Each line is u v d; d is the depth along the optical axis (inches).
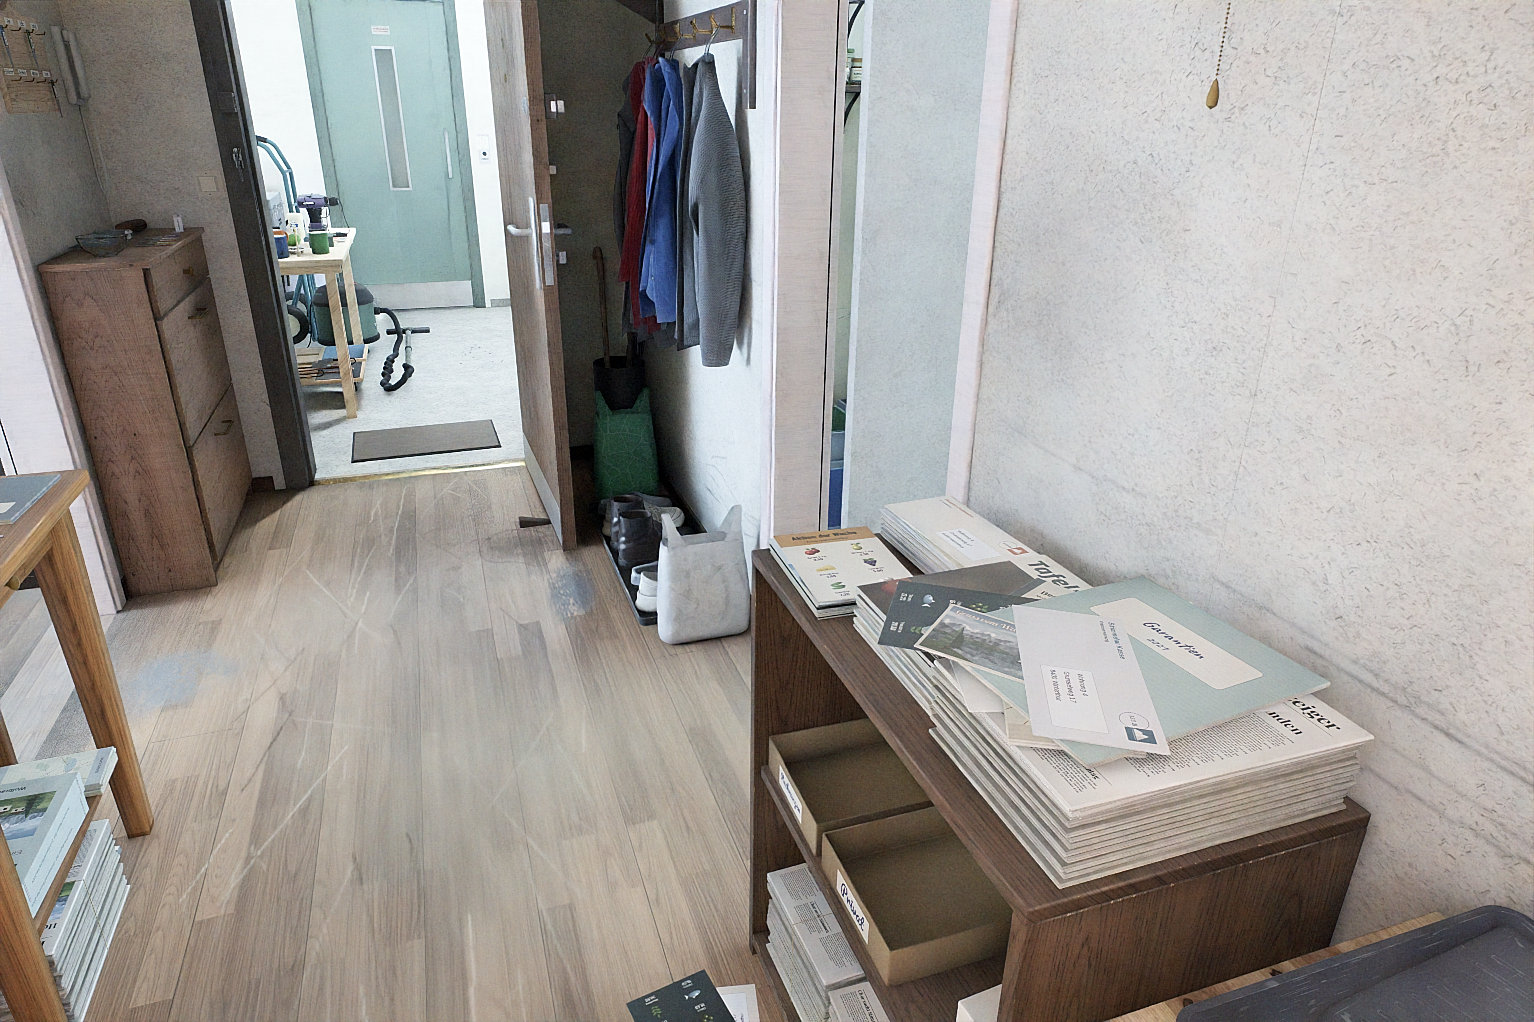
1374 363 34.15
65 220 111.26
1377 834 36.31
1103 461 48.98
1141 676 35.82
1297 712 35.06
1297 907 36.40
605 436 140.09
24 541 58.32
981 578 47.87
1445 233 31.24
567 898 72.50
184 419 110.76
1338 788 34.62
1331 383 35.90
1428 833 34.31
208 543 116.90
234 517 128.98
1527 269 29.04
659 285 111.23
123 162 126.00
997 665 36.09
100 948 66.54
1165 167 42.55
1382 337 33.75
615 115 143.32
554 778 85.33
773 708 60.14
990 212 55.24
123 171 126.37
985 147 54.90
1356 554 35.75
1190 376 42.61
